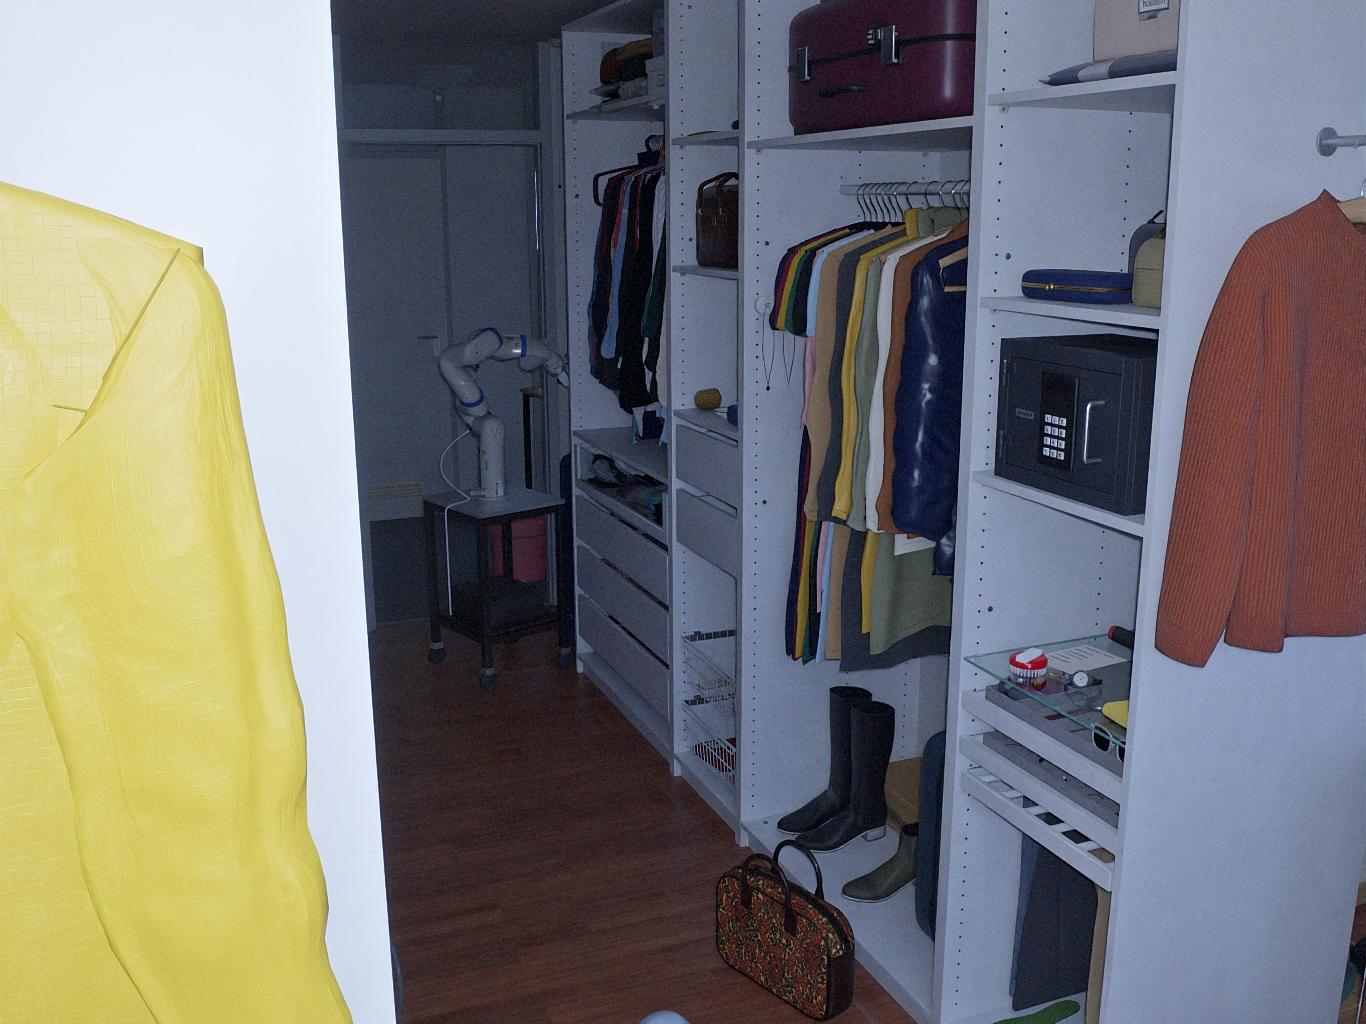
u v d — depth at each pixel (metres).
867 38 2.659
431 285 7.124
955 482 2.603
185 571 0.680
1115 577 2.549
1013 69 2.215
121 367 0.652
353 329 5.085
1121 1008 2.130
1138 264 2.054
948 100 2.469
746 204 3.153
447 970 2.972
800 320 2.997
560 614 4.890
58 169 0.673
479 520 4.567
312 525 0.766
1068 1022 2.629
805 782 3.589
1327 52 1.862
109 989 0.731
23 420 0.640
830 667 3.538
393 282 7.042
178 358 0.660
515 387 7.460
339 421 0.759
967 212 2.775
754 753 3.504
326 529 0.769
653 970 2.972
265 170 0.713
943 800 2.547
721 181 3.392
